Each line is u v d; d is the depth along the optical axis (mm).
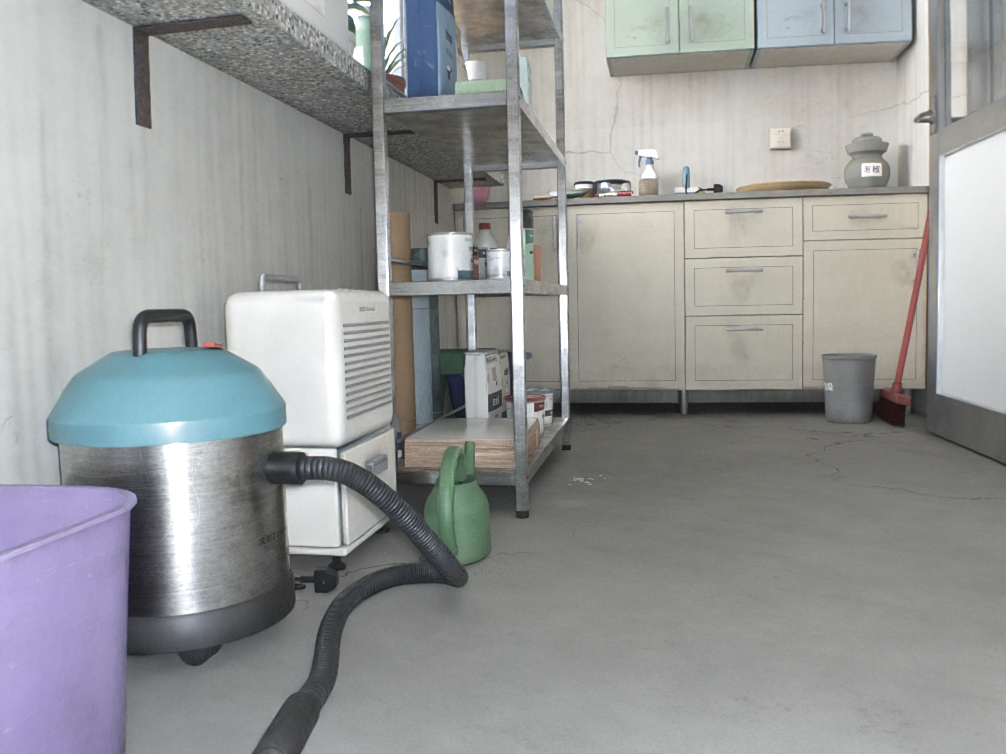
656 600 1267
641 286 3271
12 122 1065
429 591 1333
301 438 1420
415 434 1889
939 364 2626
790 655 1053
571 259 3311
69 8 1168
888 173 3281
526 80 1940
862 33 3167
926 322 3115
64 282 1167
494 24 2338
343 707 946
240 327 1422
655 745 847
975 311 2368
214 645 1038
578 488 2051
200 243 1524
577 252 3304
